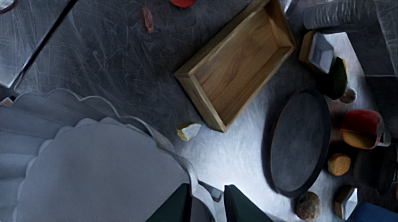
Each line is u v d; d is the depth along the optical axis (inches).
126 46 15.79
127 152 4.77
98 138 4.98
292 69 27.34
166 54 17.63
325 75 32.14
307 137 30.98
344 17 24.08
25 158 5.41
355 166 41.37
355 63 37.47
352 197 40.42
